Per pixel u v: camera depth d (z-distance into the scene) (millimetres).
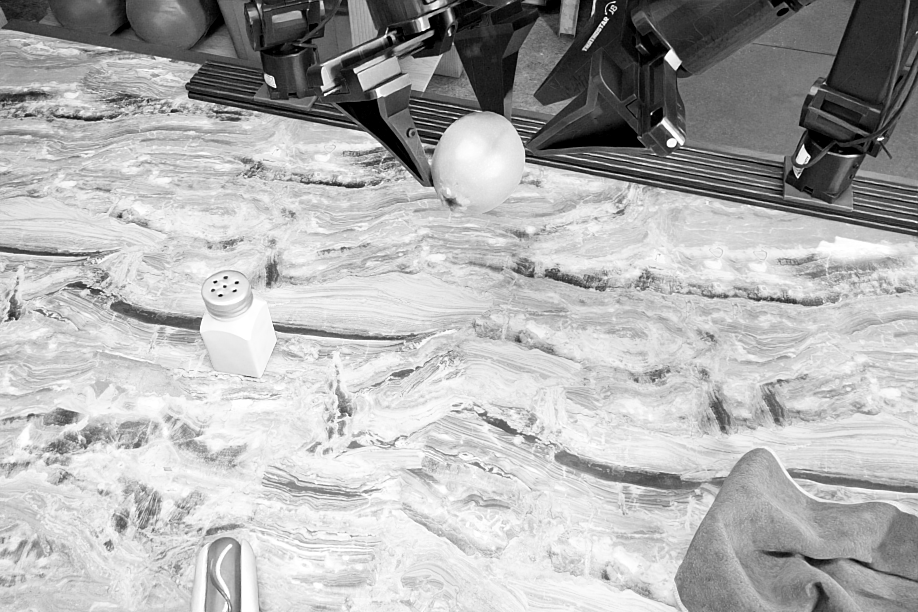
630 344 743
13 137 927
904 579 593
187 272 794
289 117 954
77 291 777
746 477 610
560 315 764
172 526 623
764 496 594
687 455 668
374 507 635
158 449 666
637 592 594
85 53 1039
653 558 611
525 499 641
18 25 1085
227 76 976
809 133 812
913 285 794
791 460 666
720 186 858
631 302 776
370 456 664
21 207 852
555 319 761
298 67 906
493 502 639
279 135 935
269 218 845
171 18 1905
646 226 844
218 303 644
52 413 688
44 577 596
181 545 613
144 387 706
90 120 949
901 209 835
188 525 624
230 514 630
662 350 739
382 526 625
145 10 1894
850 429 686
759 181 861
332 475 653
